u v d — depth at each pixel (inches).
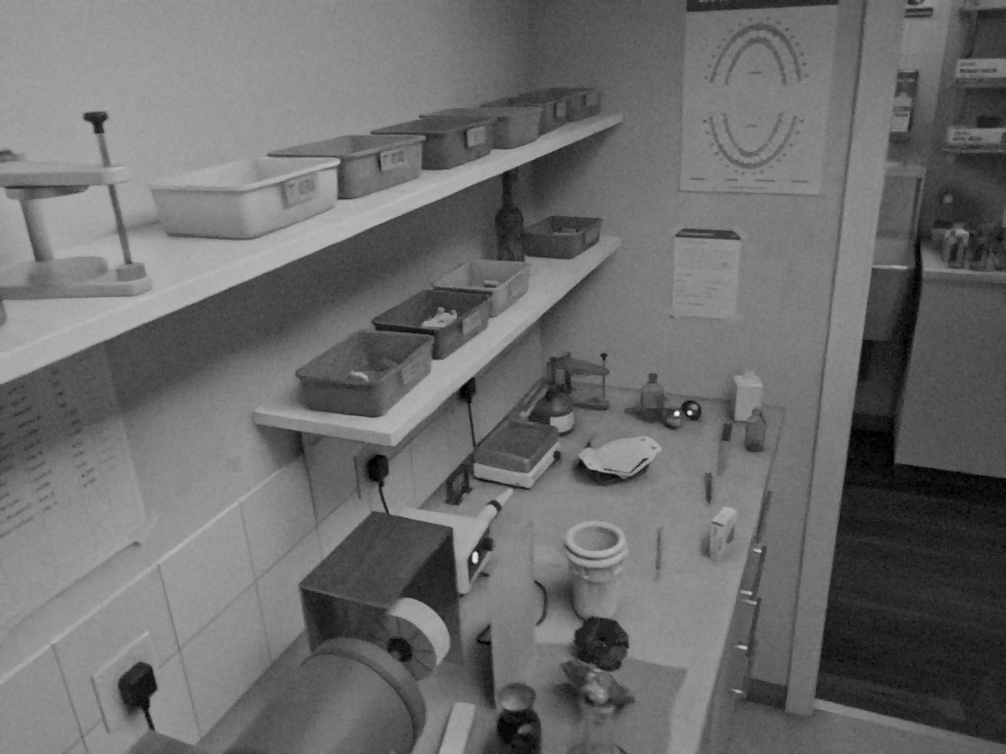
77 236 33.47
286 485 47.80
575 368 77.91
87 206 33.74
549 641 49.22
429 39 57.57
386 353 48.91
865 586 108.61
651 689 45.25
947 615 102.72
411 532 41.46
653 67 70.62
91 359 34.55
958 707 89.16
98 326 24.40
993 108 123.45
